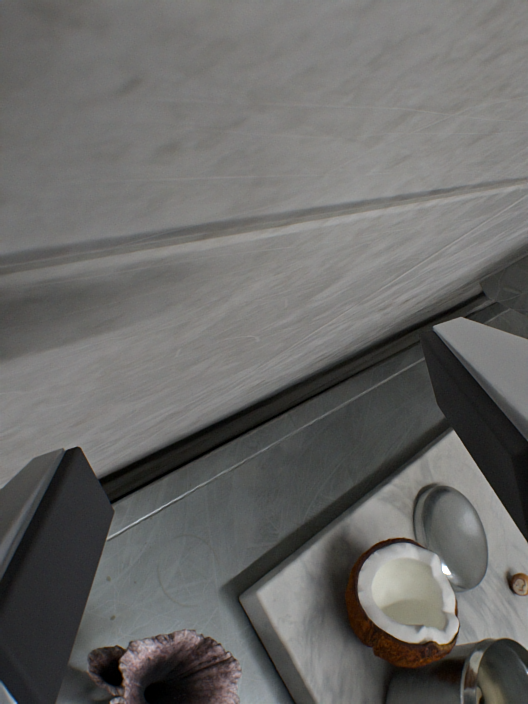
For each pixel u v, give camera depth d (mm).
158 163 63
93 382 143
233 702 452
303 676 573
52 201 59
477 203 180
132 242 78
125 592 522
